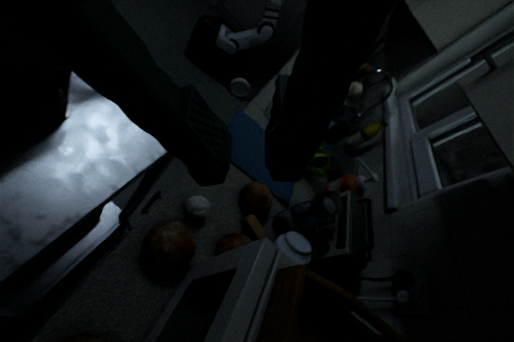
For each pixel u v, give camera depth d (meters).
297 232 0.639
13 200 0.355
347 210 0.734
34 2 0.052
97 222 1.086
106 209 1.130
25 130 0.385
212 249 0.555
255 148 0.794
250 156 0.762
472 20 1.247
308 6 0.064
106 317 0.391
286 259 0.329
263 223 0.684
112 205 1.163
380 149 1.124
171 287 0.468
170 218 0.525
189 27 2.387
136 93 0.076
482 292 0.477
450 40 1.328
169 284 0.469
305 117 0.083
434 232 0.640
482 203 0.598
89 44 0.061
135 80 0.072
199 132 0.096
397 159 1.012
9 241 0.334
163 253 0.434
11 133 0.370
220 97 2.226
